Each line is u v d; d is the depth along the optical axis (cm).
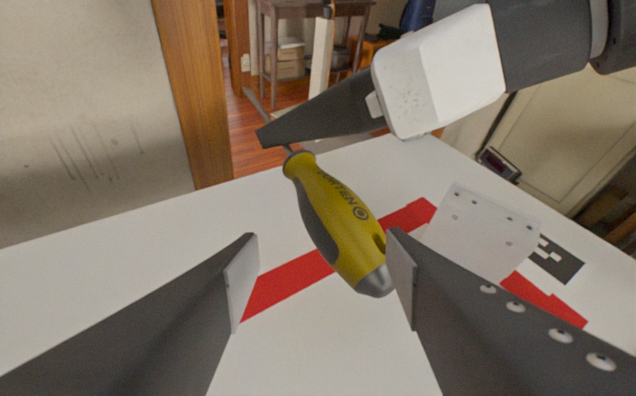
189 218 36.9
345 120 15.9
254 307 29.1
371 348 27.2
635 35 10.3
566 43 11.4
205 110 71.8
